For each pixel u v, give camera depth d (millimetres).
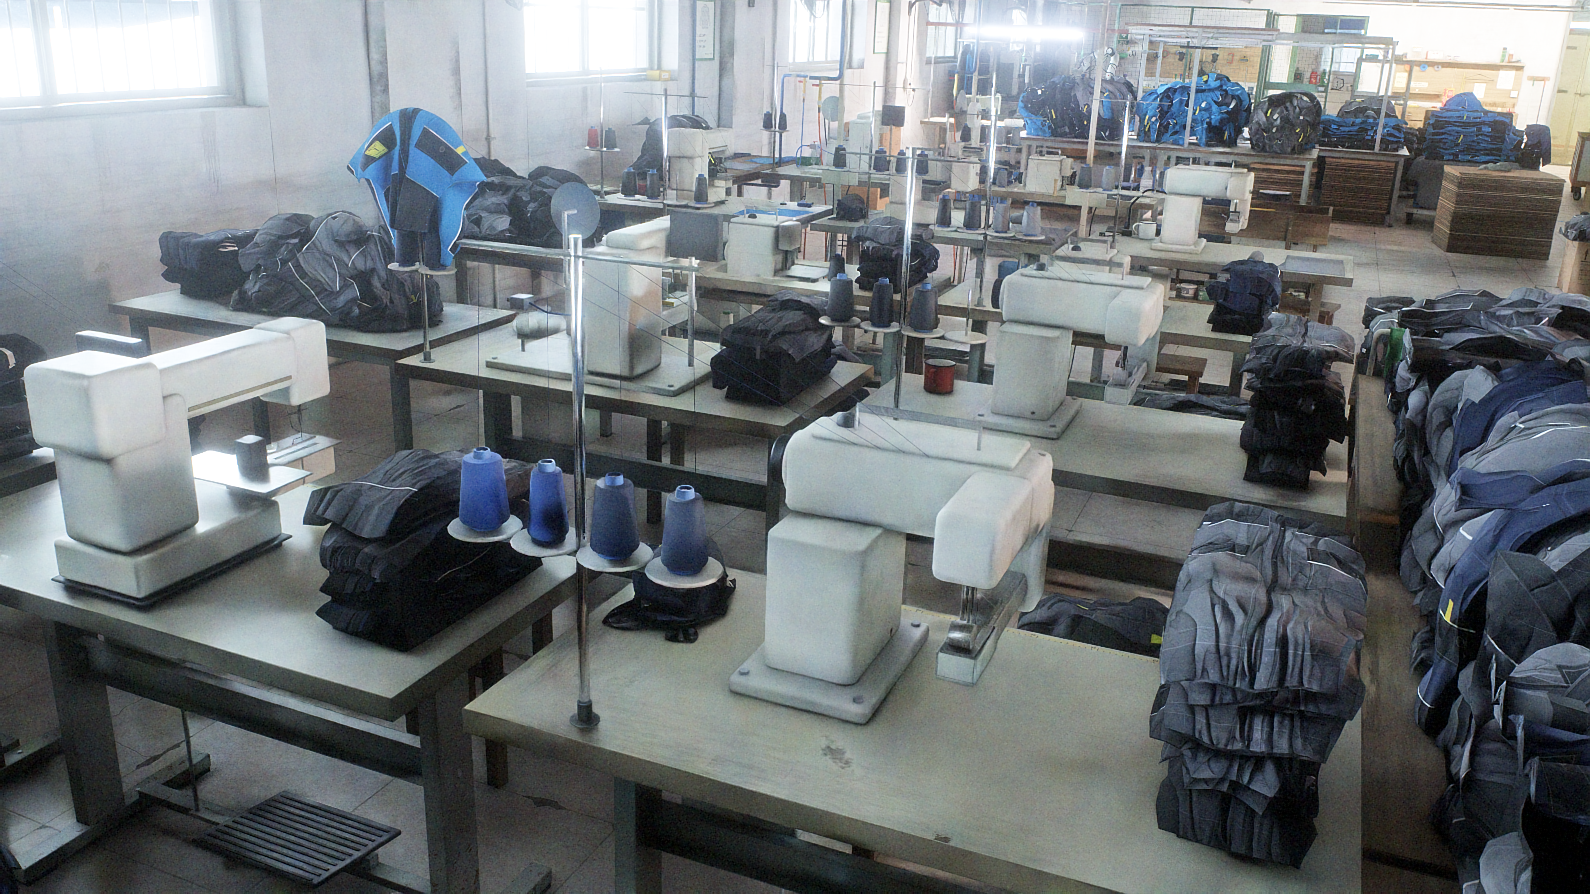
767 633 1895
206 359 2171
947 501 1824
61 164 4730
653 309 3436
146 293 5173
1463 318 3557
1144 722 1850
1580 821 1059
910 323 2969
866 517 1883
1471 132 12117
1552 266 10441
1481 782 1439
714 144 6675
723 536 4382
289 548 2330
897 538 1954
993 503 1666
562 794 2906
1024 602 1952
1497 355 3082
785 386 3313
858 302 4668
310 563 2271
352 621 1982
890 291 2982
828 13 11835
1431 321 3668
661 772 1707
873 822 1597
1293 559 1648
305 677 1899
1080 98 11501
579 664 1769
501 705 1833
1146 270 6021
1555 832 1198
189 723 3129
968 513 1630
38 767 2924
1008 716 1854
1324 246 10973
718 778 1677
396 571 1896
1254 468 2854
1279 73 20486
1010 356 3138
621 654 1992
